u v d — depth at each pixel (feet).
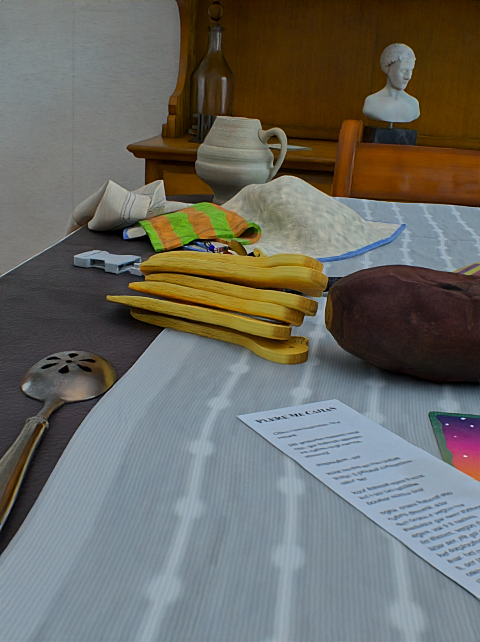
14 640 0.726
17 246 7.186
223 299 1.592
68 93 6.778
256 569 0.857
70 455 1.082
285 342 1.534
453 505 1.004
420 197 4.214
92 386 1.295
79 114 6.816
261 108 6.582
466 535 0.938
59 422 1.191
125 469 1.053
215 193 3.241
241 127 3.113
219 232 2.383
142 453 1.100
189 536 0.910
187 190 5.286
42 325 1.628
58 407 1.231
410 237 2.790
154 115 6.756
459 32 6.273
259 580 0.838
